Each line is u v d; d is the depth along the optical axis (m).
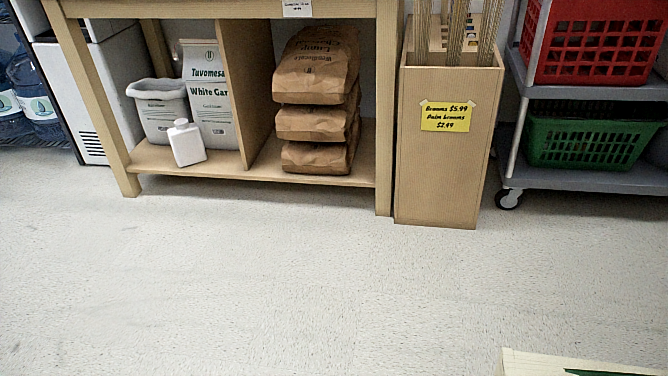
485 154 1.445
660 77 1.447
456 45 1.287
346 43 1.628
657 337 1.242
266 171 1.761
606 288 1.388
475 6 1.750
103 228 1.761
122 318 1.392
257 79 1.805
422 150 1.478
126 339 1.327
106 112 1.705
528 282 1.422
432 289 1.419
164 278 1.521
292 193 1.885
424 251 1.560
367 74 1.992
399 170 1.541
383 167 1.593
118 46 1.870
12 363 1.284
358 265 1.521
